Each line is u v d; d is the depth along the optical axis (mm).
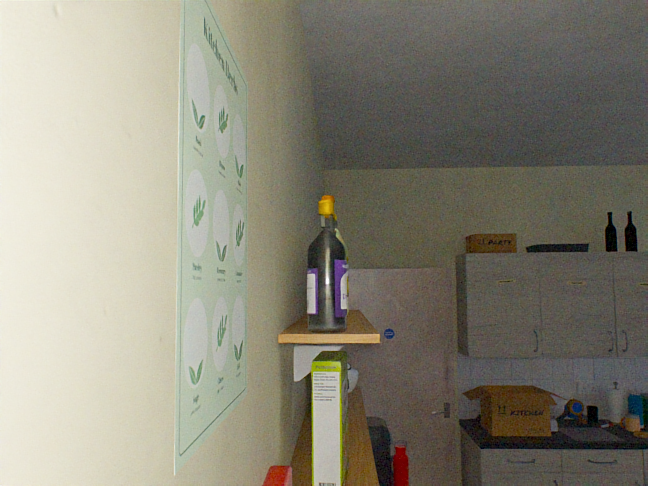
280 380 1062
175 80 405
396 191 4017
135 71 326
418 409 3752
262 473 815
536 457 3271
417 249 3977
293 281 1371
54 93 233
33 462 214
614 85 2395
